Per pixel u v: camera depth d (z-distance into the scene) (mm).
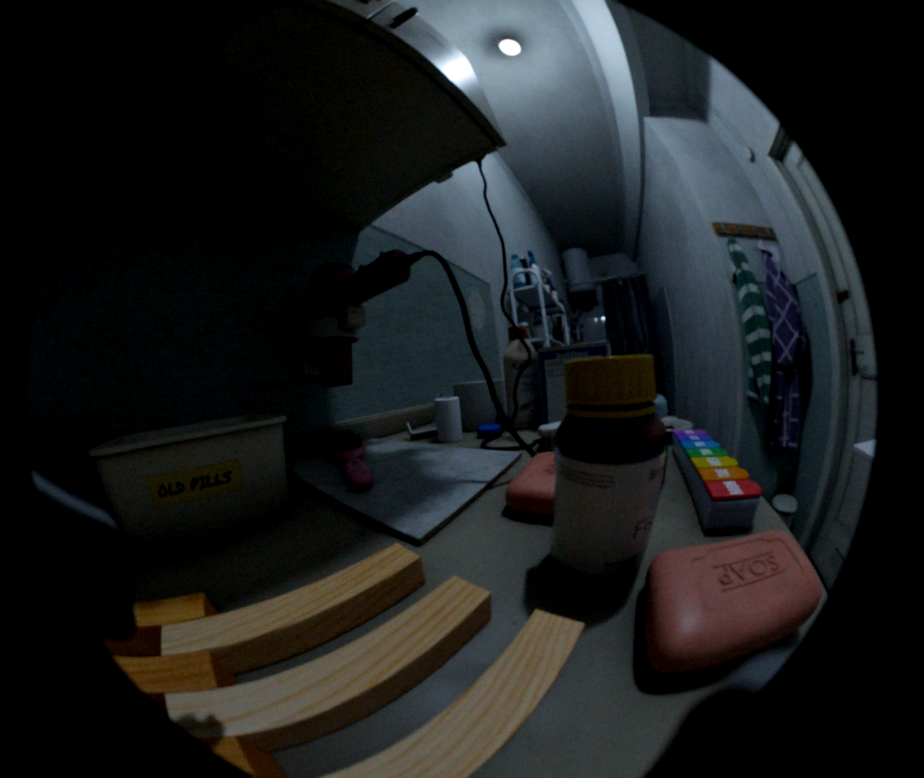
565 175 1544
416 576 103
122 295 100
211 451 122
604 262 3162
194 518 100
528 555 122
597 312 3389
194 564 78
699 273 891
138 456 67
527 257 1608
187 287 201
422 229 658
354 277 286
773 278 338
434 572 117
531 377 456
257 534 138
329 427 412
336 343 333
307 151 202
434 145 251
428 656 52
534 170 1542
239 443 144
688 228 818
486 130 221
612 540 76
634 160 998
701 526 88
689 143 403
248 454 150
